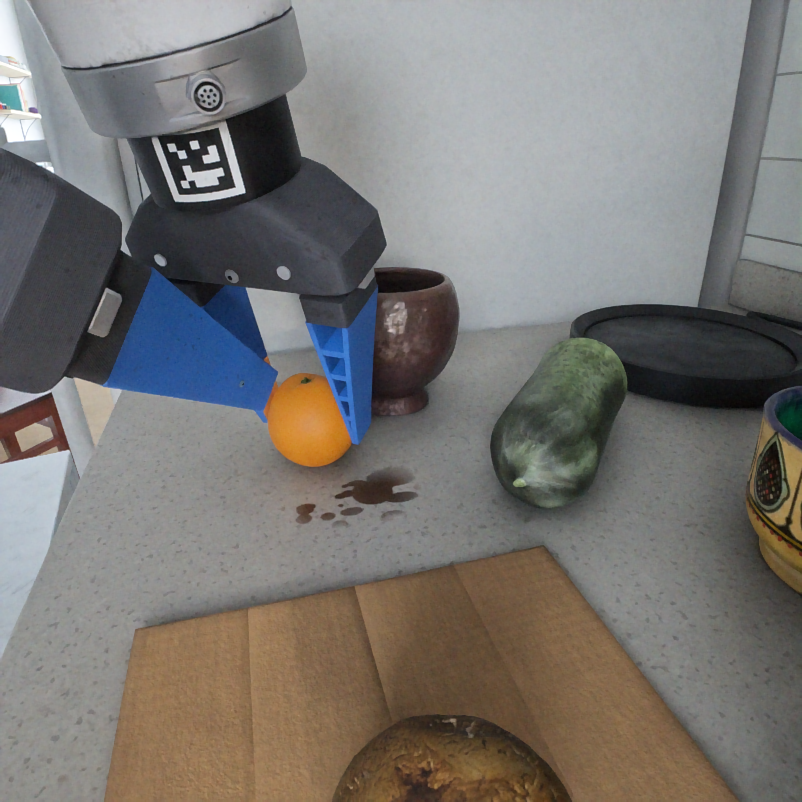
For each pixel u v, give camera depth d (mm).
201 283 241
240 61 153
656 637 193
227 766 152
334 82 423
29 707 173
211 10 141
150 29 138
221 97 151
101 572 232
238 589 222
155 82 148
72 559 240
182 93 152
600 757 151
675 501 267
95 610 212
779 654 183
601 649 185
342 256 192
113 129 160
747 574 219
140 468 309
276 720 165
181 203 185
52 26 143
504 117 468
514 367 432
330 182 205
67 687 180
